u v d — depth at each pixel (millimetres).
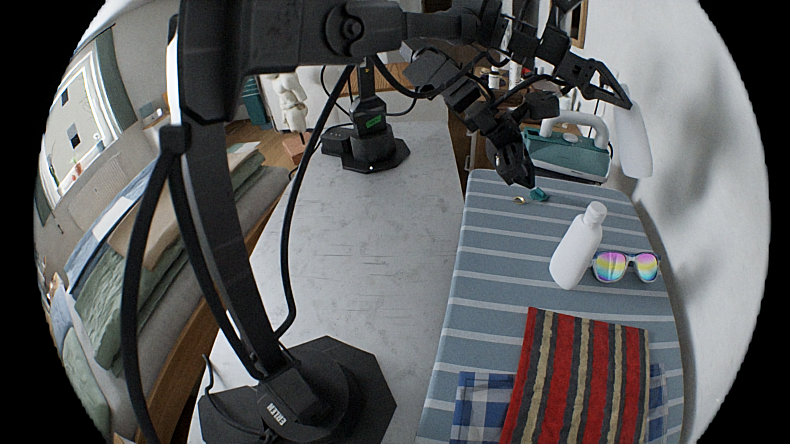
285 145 2481
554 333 277
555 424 199
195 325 829
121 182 1940
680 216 307
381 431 281
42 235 723
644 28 331
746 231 129
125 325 51
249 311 146
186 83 72
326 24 88
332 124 2682
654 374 202
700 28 132
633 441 149
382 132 719
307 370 283
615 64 519
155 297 757
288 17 73
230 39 71
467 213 449
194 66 71
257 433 218
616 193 456
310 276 489
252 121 3076
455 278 360
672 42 247
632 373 212
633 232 376
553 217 424
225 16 69
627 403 188
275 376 174
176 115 84
